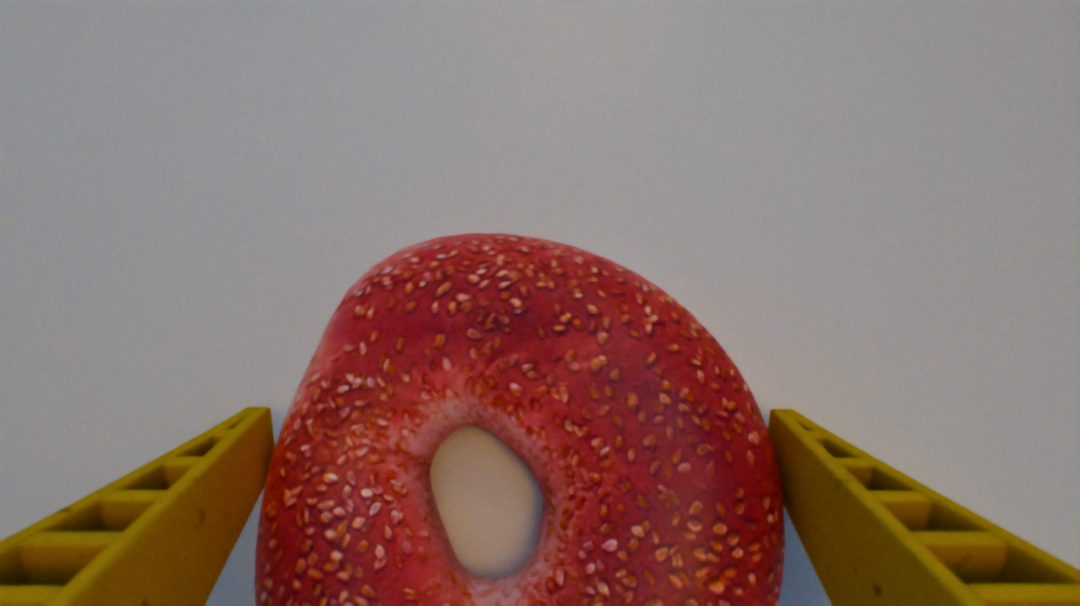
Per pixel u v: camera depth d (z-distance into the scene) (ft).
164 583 0.295
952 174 0.486
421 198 0.497
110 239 0.499
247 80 0.525
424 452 0.414
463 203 0.495
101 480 0.459
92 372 0.476
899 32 0.514
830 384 0.456
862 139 0.495
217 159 0.510
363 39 0.529
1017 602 0.243
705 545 0.350
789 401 0.454
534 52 0.521
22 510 0.456
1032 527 0.431
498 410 0.396
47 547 0.270
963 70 0.505
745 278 0.475
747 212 0.486
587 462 0.375
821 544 0.350
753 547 0.357
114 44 0.536
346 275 0.486
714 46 0.517
